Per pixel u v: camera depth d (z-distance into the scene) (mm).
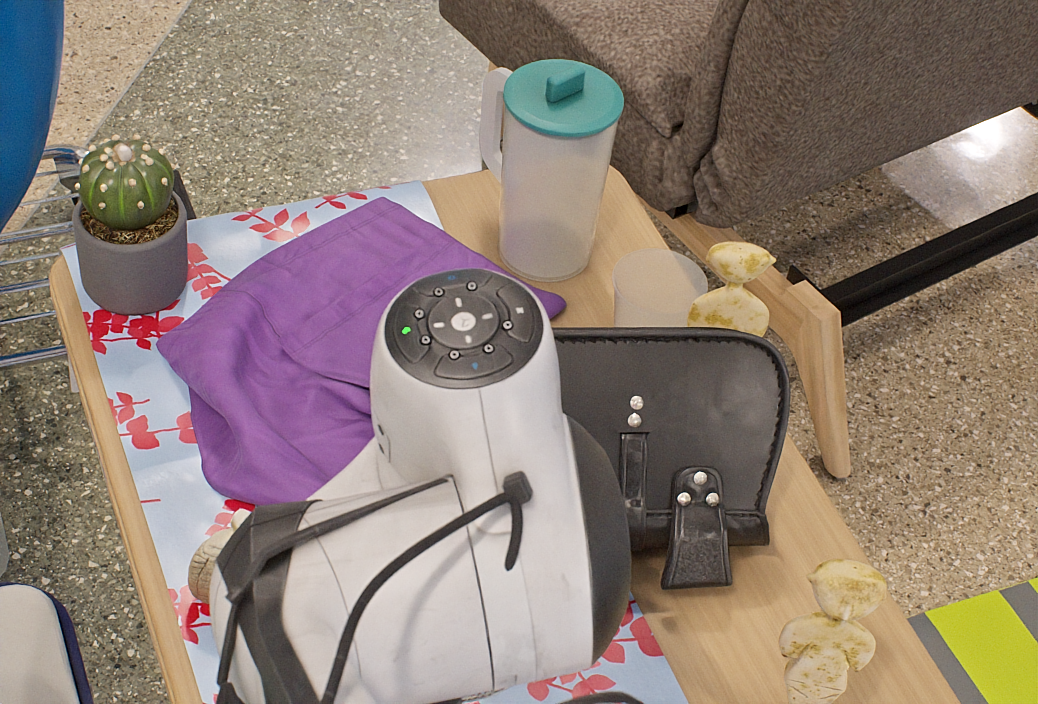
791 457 1428
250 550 754
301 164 2978
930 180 3102
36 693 1602
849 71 2278
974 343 2820
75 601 2319
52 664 1625
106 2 3248
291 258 1531
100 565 2363
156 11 3243
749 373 1303
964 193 3085
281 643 706
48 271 2744
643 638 1289
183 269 1471
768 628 1307
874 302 2606
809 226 2985
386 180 2969
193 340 1419
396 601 748
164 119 3028
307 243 1545
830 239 2966
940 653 2382
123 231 1425
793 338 2541
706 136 2444
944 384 2749
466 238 1577
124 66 3120
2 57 2188
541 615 757
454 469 778
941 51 2394
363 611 675
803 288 2517
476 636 754
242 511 1216
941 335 2826
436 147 3042
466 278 792
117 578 2351
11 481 2449
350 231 1562
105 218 1405
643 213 1623
